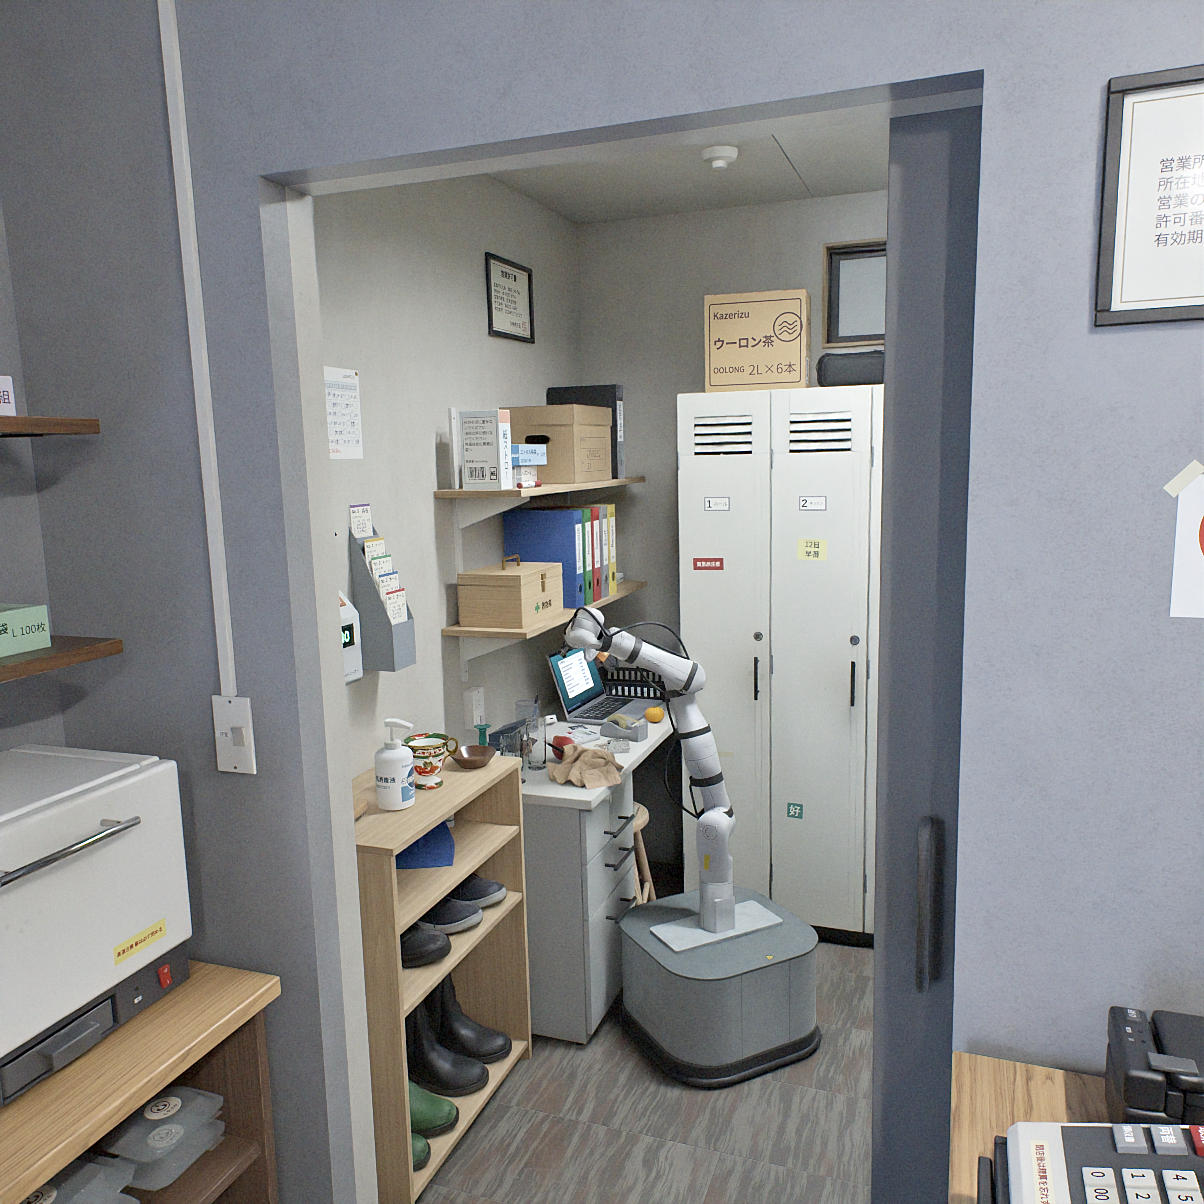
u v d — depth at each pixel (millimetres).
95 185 1463
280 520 1444
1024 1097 1103
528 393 3337
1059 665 1113
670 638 3827
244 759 1528
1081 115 1025
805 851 3231
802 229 3431
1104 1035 1159
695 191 3272
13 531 1560
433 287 2734
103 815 1299
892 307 1237
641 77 1171
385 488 2538
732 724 3249
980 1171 865
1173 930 1115
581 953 2677
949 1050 1358
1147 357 1038
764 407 3055
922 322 1228
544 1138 2380
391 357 2547
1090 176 1031
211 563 1484
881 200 3331
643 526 3794
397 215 2556
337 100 1309
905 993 1367
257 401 1425
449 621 2873
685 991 2529
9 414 1354
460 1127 2343
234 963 1607
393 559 2583
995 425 1097
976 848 1175
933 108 1167
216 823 1575
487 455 2715
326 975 1573
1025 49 1033
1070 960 1158
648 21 1158
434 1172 2216
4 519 1545
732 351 3219
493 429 2697
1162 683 1080
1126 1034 1018
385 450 2533
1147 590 1071
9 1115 1198
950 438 1237
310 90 1320
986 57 1047
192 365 1440
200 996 1447
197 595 1517
